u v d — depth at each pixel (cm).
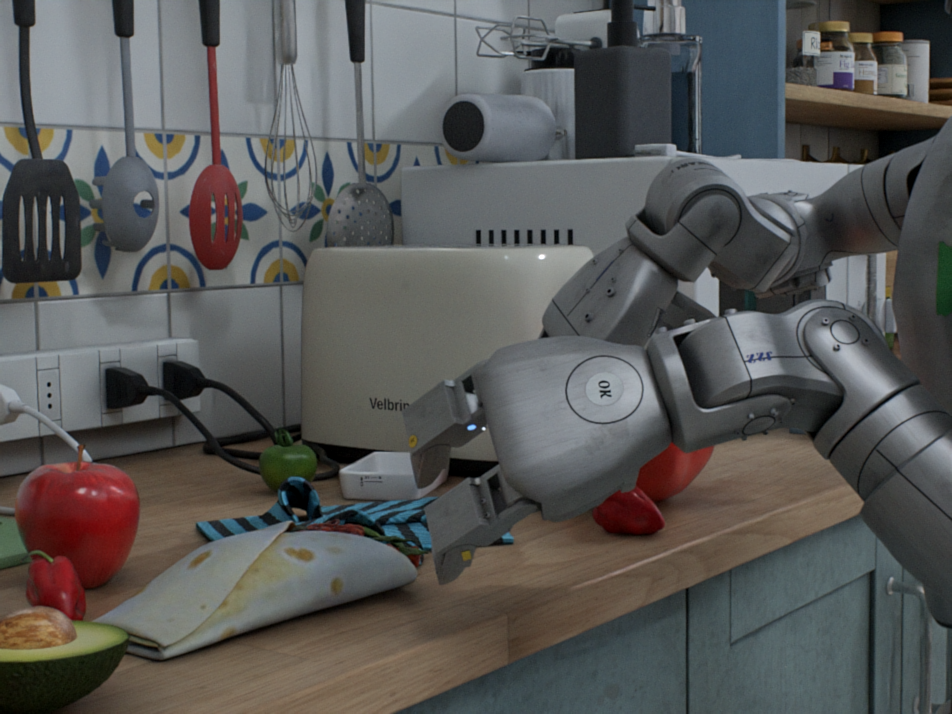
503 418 71.2
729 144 189.6
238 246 146.6
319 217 155.7
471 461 121.8
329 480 122.6
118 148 134.1
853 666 127.1
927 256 76.4
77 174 130.7
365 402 128.0
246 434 149.3
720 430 70.9
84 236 131.6
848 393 70.4
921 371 78.2
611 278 93.5
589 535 100.2
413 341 124.3
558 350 72.6
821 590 119.6
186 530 103.7
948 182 74.8
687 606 101.8
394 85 164.6
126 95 127.1
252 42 147.1
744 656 110.3
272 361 151.3
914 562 68.8
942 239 75.1
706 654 104.1
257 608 76.6
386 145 163.8
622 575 90.6
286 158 151.4
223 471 127.7
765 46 185.4
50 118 128.3
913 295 77.9
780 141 186.1
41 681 63.0
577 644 90.5
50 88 128.2
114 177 126.1
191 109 141.1
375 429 127.6
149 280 137.7
